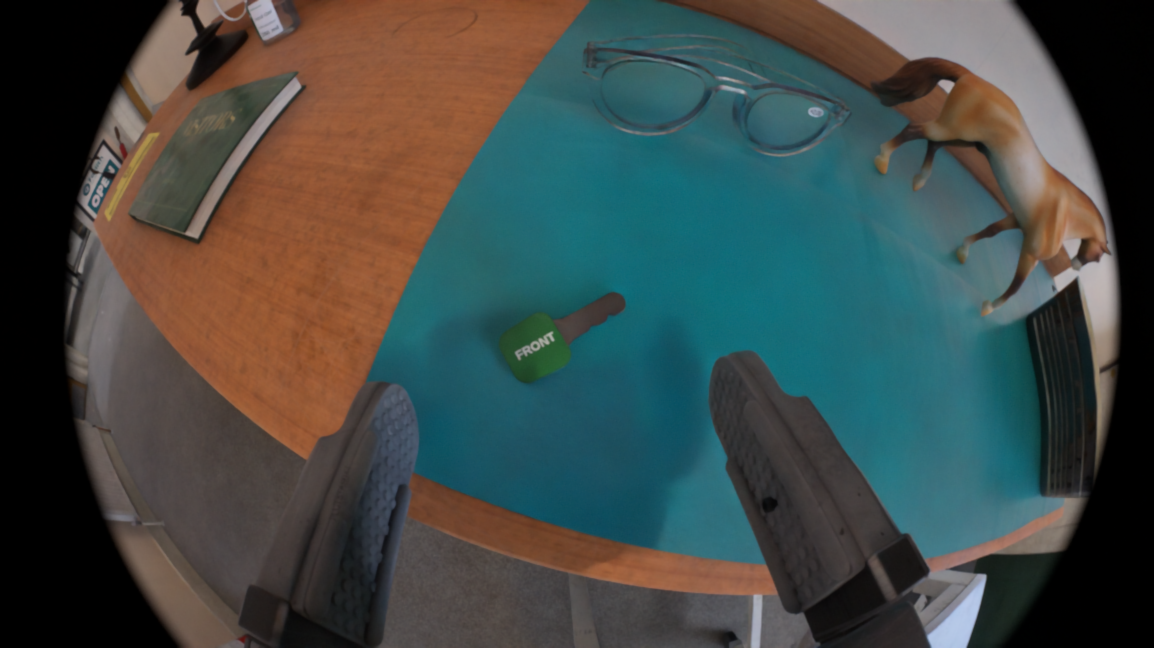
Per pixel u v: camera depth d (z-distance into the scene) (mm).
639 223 155
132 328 819
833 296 154
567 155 165
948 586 189
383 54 195
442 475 115
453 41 201
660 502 119
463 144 165
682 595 837
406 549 814
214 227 138
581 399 129
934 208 197
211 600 485
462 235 146
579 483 119
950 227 194
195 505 673
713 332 142
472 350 131
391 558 65
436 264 141
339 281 136
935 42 161
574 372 132
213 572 586
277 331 125
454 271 141
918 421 136
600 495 118
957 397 143
